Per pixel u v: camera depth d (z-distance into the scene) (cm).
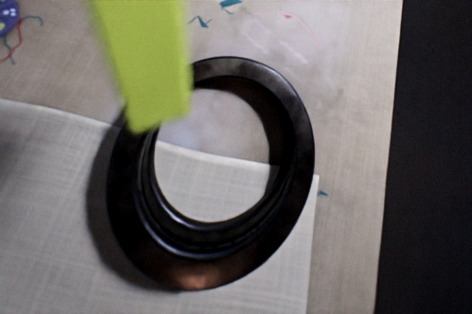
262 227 11.7
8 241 11.1
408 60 122.3
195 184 13.5
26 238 11.3
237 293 12.5
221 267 10.7
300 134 13.4
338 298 13.5
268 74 14.0
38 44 13.8
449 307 92.4
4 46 13.4
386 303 88.0
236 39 16.6
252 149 14.7
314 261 13.7
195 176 13.6
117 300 11.4
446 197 105.3
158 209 11.9
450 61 128.4
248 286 12.7
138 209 10.7
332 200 14.9
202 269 10.6
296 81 16.7
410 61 122.4
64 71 13.7
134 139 11.4
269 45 17.0
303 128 13.5
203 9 16.7
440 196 104.8
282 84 14.0
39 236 11.4
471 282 97.1
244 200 13.8
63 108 13.2
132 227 10.4
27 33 13.8
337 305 13.4
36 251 11.2
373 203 15.4
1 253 11.0
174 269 10.3
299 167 12.8
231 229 12.5
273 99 15.3
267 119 15.5
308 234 14.0
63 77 13.6
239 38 16.7
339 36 18.6
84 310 11.0
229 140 14.6
